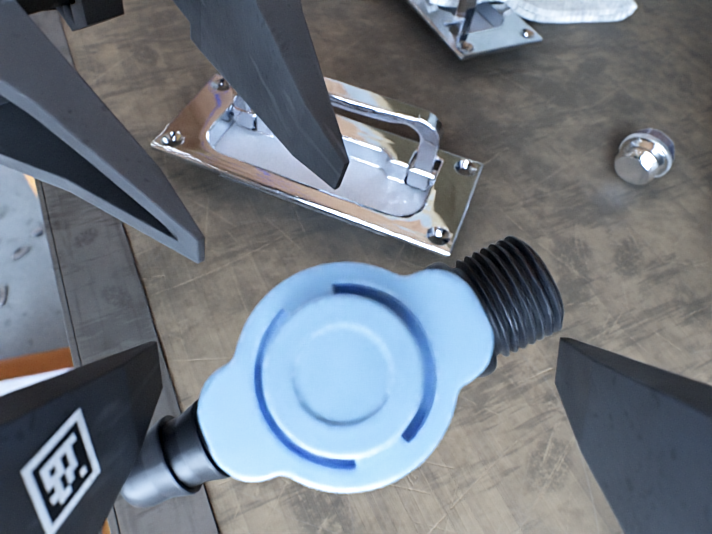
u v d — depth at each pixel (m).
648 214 0.280
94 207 0.250
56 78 0.099
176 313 0.225
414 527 0.186
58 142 0.126
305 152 0.126
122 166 0.099
